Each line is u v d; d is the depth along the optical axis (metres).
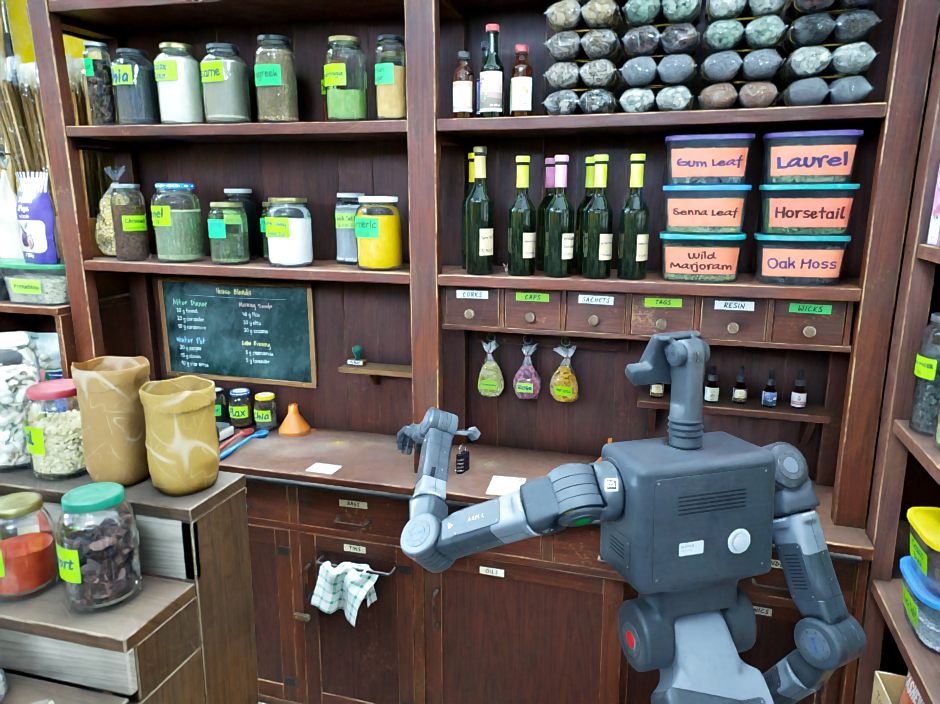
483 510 1.371
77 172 2.194
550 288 1.825
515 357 2.189
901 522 1.965
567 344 2.116
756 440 2.035
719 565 1.307
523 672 2.016
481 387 2.159
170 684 0.955
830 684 1.788
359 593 2.026
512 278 1.849
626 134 1.934
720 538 1.299
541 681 2.005
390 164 2.171
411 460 2.150
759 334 1.730
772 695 1.455
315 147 2.230
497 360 2.209
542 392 2.189
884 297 1.608
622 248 1.784
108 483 0.954
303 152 2.245
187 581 0.995
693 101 1.893
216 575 1.033
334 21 2.127
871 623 1.703
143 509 0.987
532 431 2.225
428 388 1.982
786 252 1.672
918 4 1.479
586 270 1.815
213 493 1.015
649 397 2.011
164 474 0.988
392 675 2.143
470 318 1.903
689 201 1.707
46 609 0.932
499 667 2.035
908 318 1.542
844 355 1.891
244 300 2.414
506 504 1.349
